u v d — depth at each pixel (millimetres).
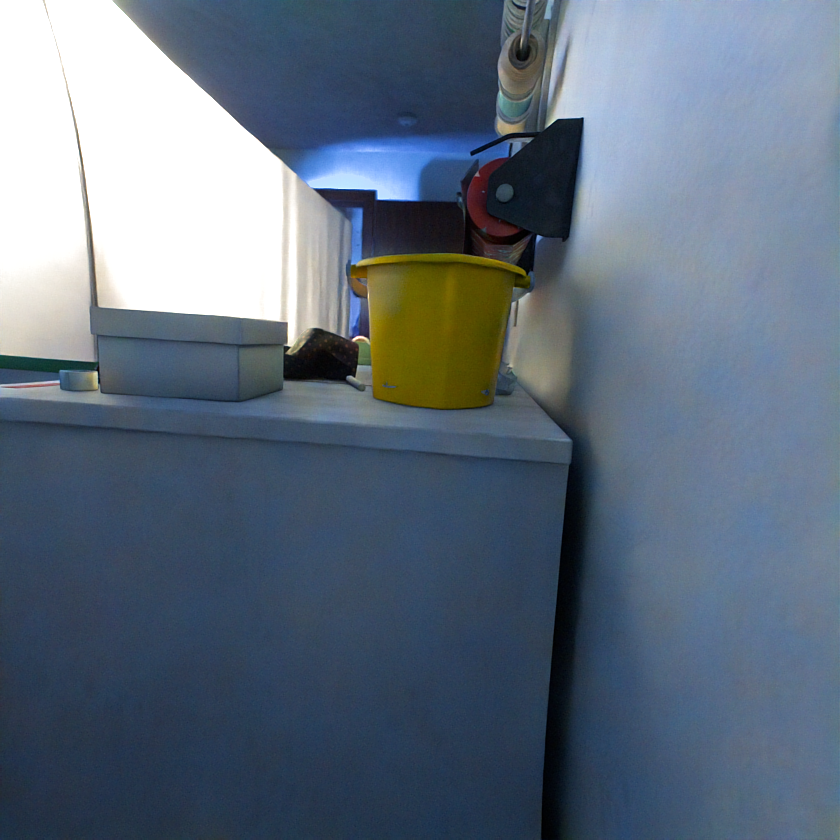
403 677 490
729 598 212
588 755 413
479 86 3186
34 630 528
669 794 269
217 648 510
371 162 4367
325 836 523
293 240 1759
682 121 312
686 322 272
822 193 182
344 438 453
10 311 938
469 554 465
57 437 497
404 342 573
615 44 524
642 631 305
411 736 498
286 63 3080
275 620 498
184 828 539
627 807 328
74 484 502
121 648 521
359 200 4408
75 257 911
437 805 504
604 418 419
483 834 502
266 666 506
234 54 3054
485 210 695
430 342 556
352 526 475
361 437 451
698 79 300
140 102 1014
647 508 308
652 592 293
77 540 510
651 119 372
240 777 526
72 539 511
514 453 437
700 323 256
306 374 808
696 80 302
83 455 496
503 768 491
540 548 456
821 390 168
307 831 524
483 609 471
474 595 470
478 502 457
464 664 481
